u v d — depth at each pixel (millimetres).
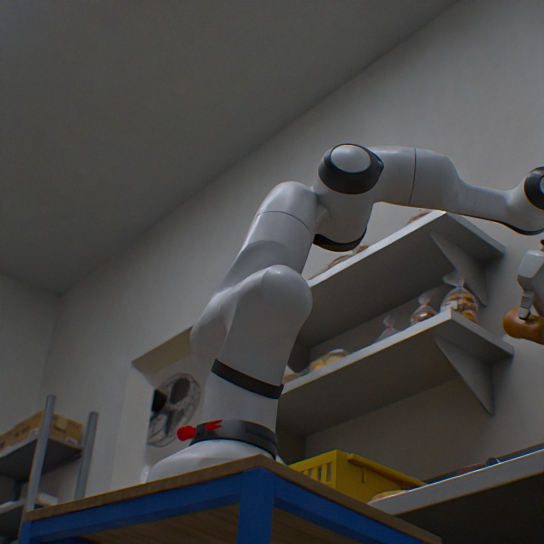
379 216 3017
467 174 2737
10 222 4587
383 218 2994
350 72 3526
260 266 1404
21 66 3611
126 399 3985
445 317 2159
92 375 4368
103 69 3603
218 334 1336
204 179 4178
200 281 3862
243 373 1236
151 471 1150
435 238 2382
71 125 3911
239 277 1405
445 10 3213
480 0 3064
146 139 3962
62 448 4027
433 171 1554
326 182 1477
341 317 2820
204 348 1369
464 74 2962
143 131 3917
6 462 4271
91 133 3950
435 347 2270
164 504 1002
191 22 3359
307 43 3411
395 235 2456
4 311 4918
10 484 4527
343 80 3567
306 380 2503
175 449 4860
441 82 3050
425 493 1463
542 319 1491
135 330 4183
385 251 2494
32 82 3690
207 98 3713
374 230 3006
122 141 3983
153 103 3759
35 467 3782
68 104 3795
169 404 4436
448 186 1568
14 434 4202
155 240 4436
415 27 3297
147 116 3832
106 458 3877
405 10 3231
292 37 3390
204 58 3517
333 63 3491
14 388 4772
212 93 3685
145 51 3504
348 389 2513
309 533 1121
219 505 966
